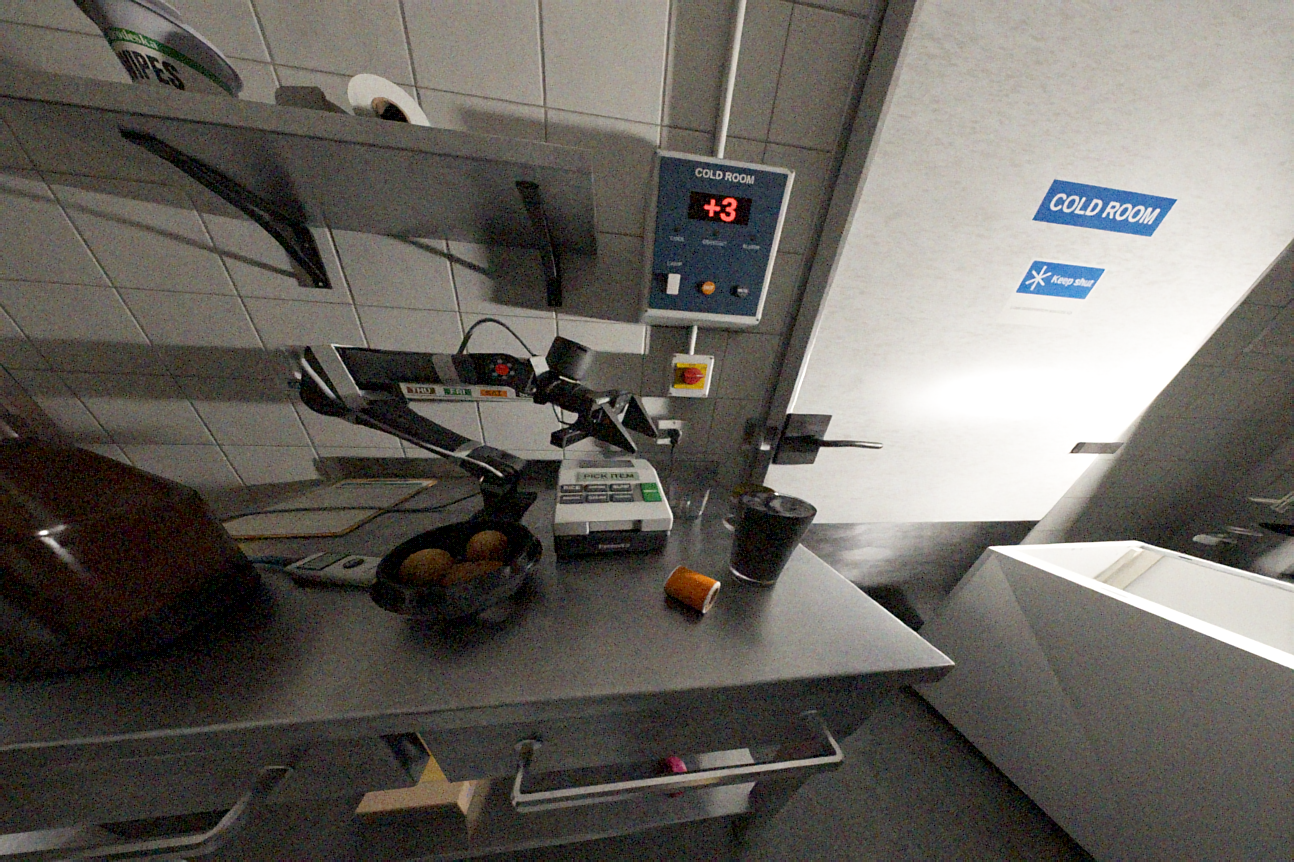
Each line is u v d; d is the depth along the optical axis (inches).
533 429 27.21
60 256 18.60
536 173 13.53
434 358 14.95
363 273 20.57
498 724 8.72
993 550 27.03
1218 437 37.13
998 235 20.62
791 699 9.99
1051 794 23.44
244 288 20.28
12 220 17.66
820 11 17.12
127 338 20.90
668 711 9.46
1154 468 38.59
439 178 14.11
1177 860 18.33
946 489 31.74
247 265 19.73
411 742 9.84
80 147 16.62
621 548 15.43
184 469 25.60
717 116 18.23
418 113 13.49
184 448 24.79
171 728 7.18
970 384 25.98
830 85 18.61
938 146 17.96
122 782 8.05
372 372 14.89
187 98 11.23
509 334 23.32
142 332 20.83
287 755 8.28
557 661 9.38
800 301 24.02
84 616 7.96
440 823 18.60
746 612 11.88
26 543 7.05
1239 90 18.21
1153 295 23.88
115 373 21.80
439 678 8.68
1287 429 37.76
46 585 7.40
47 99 10.91
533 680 8.74
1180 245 22.24
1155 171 19.79
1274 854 15.72
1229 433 37.00
